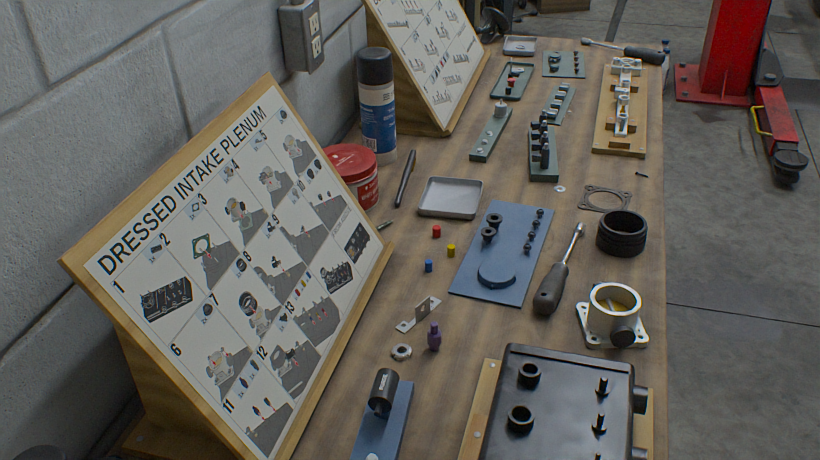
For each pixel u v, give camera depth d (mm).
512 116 1500
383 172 1324
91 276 667
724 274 2413
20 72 652
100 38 748
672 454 1826
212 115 984
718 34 3372
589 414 745
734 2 3274
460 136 1432
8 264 668
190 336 742
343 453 811
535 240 1130
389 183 1291
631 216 1124
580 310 983
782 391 1987
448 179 1275
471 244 1125
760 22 3292
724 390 1996
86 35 727
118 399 863
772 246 2534
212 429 739
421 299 1026
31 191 684
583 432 727
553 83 1632
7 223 661
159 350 706
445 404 865
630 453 708
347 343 956
